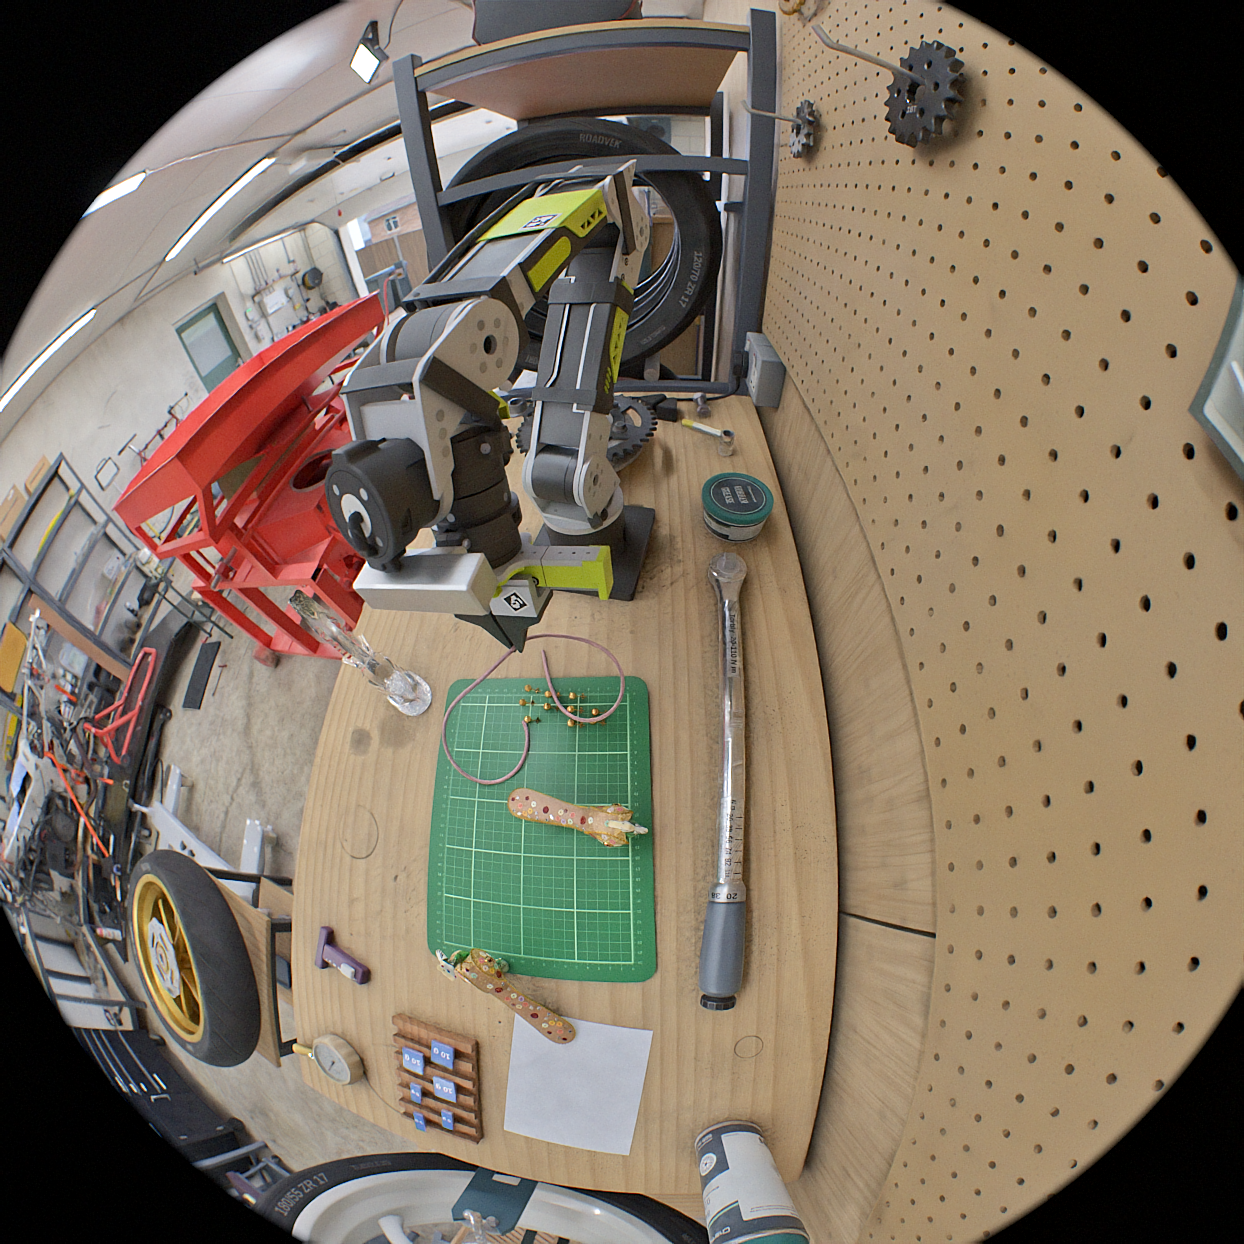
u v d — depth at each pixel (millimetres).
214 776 1112
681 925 289
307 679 1383
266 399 618
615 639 435
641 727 381
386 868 308
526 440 513
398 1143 378
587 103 386
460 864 313
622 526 447
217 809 1033
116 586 1247
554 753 370
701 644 428
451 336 144
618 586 450
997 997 79
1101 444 69
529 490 371
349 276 3077
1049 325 72
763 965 264
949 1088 65
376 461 154
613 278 259
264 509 790
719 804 324
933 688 201
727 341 992
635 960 271
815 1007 234
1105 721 76
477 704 396
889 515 253
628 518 505
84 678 846
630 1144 157
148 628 1601
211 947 303
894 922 210
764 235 425
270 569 870
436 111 831
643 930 285
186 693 1309
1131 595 66
